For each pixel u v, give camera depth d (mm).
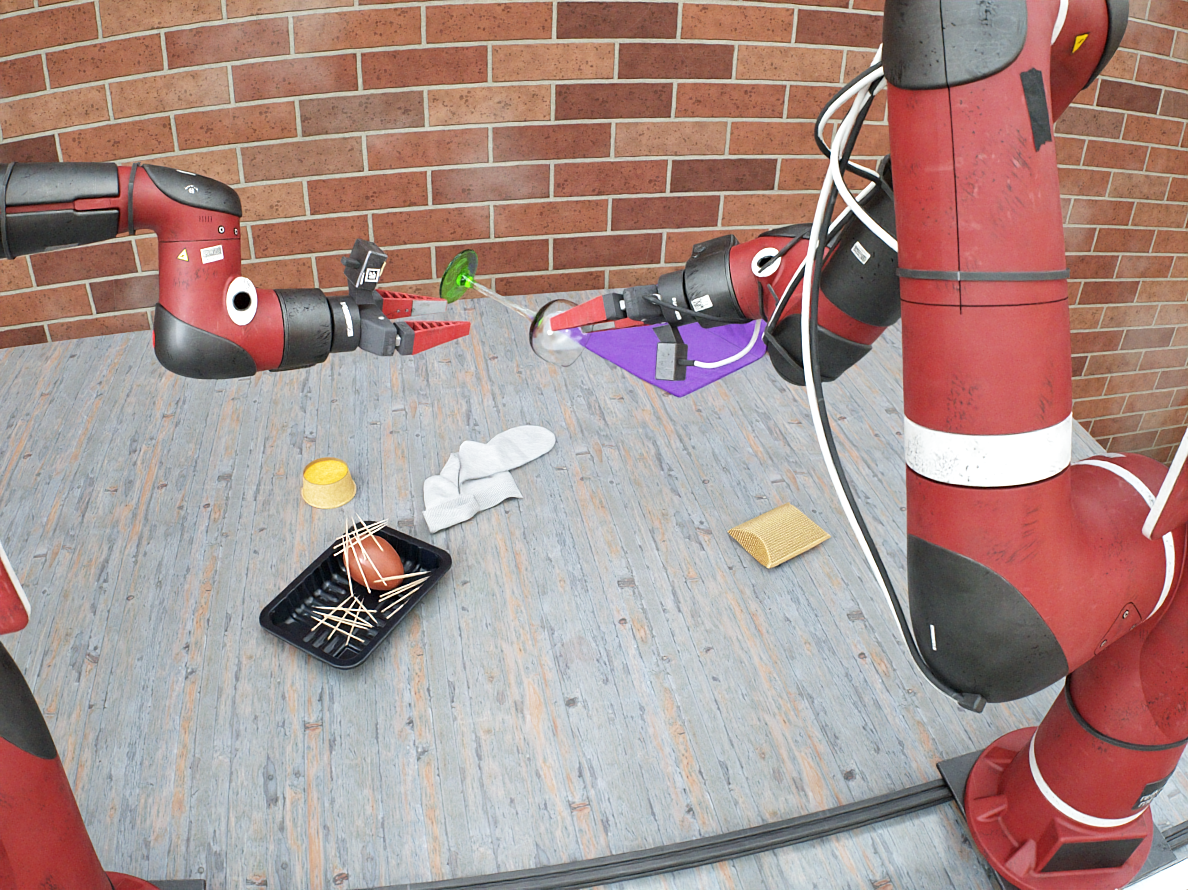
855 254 719
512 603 1023
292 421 1303
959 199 454
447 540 1107
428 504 1134
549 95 1528
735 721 894
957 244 461
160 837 732
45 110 1309
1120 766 624
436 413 1334
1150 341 2226
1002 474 481
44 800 466
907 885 731
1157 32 1677
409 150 1529
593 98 1548
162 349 808
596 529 1135
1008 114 430
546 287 1747
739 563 1092
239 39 1342
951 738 872
